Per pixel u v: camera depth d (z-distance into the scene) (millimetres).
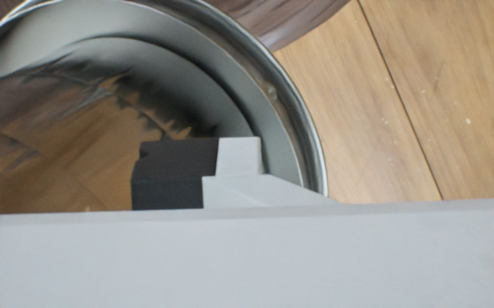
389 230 92
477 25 1206
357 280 83
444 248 88
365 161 1316
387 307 79
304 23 330
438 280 83
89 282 85
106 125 167
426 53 1232
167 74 191
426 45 1226
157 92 184
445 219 93
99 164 158
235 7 335
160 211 99
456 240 89
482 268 84
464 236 90
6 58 212
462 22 1206
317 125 1298
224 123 192
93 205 150
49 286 84
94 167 157
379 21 1218
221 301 81
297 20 329
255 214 96
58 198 146
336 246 89
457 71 1239
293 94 196
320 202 121
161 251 89
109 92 176
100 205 151
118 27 202
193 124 184
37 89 171
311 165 198
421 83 1252
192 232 93
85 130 163
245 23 333
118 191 157
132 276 85
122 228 94
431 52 1230
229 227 93
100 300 82
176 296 82
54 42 208
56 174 150
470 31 1211
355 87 1265
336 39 1236
